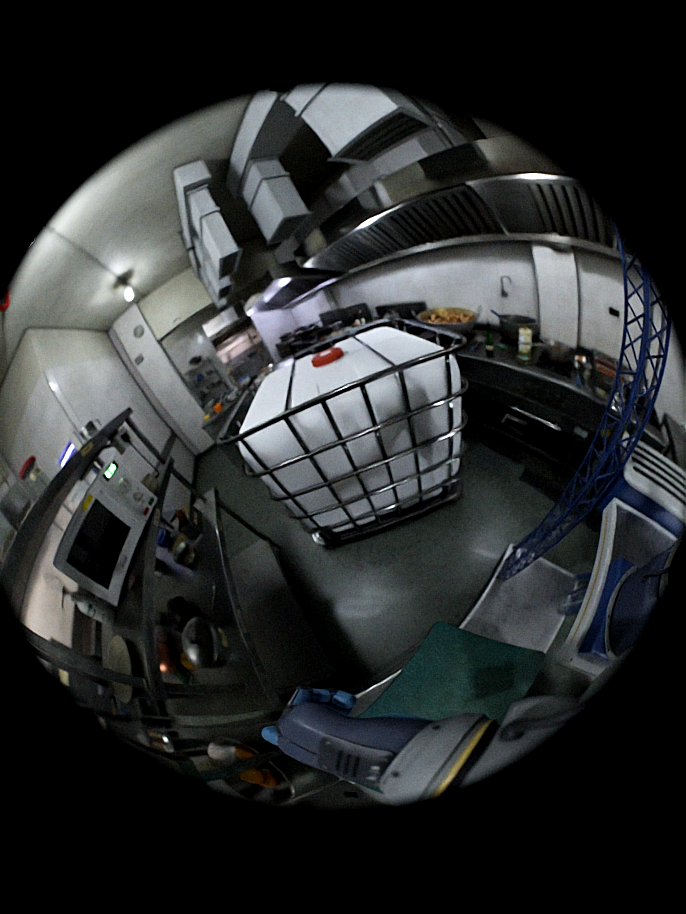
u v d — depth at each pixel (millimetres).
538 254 528
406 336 1028
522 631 462
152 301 2157
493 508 1203
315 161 766
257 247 2637
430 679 201
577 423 706
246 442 838
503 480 1302
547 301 751
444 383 800
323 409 795
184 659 356
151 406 2926
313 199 1649
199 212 650
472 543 1117
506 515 1114
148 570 387
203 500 1130
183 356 4244
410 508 1426
